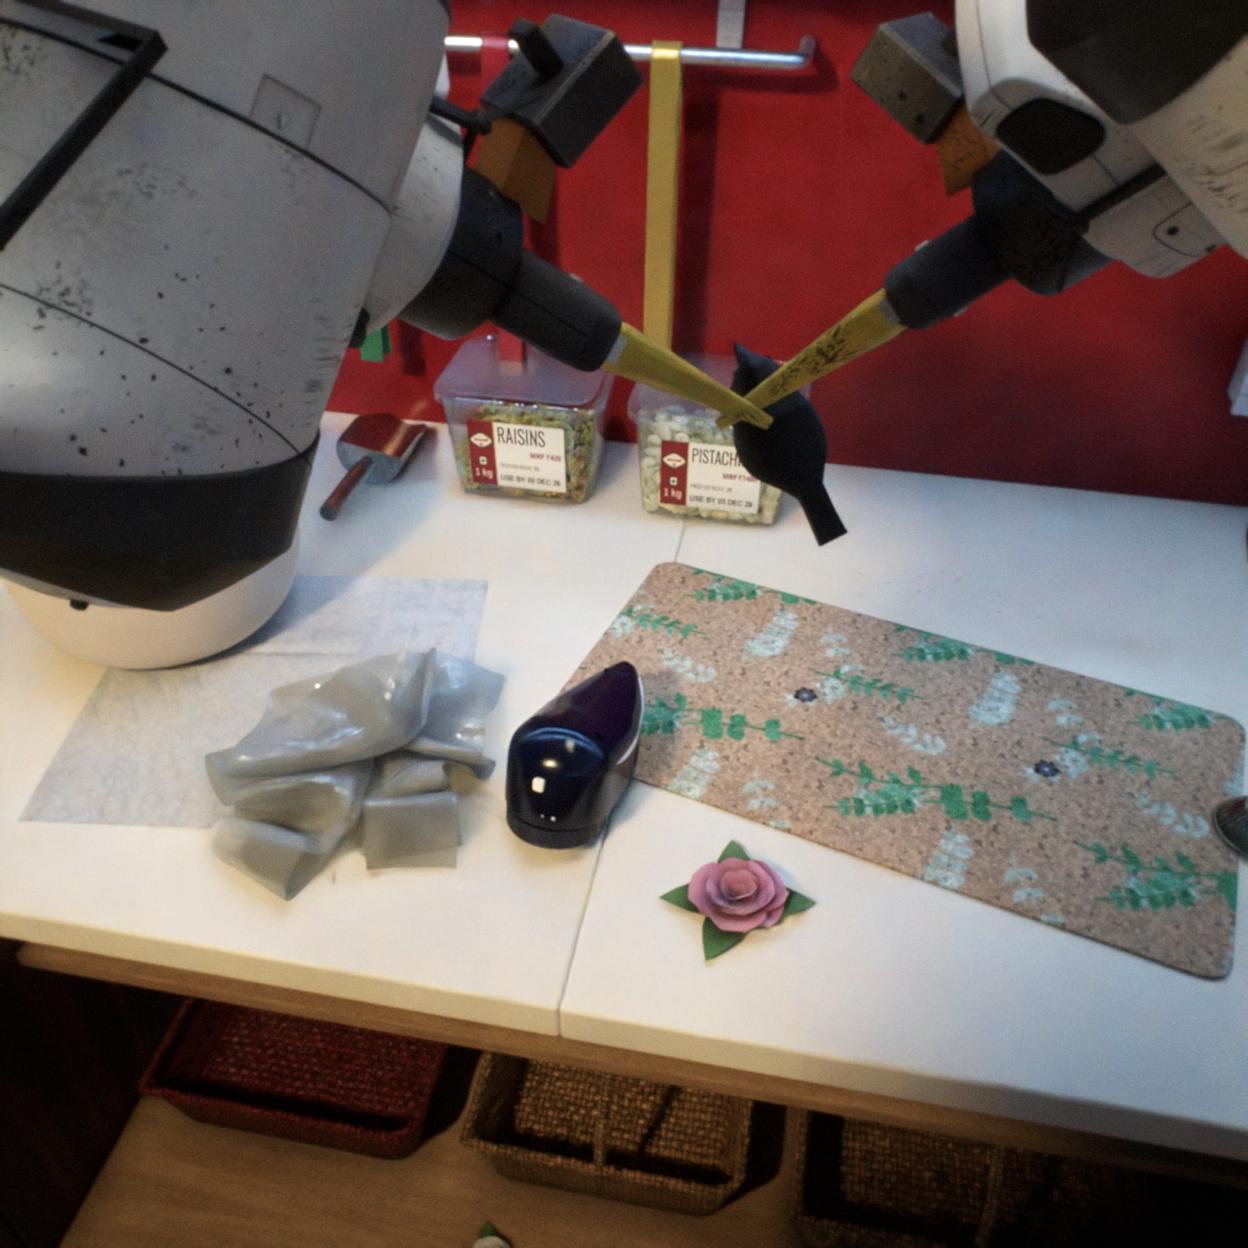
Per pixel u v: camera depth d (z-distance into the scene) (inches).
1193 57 9.72
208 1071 53.71
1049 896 27.28
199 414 9.49
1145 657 34.41
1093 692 32.98
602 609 36.00
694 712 32.17
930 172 35.96
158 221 8.90
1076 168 14.54
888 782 30.14
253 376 9.72
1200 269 36.23
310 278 9.82
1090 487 41.59
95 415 8.94
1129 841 28.64
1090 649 34.68
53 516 8.92
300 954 25.97
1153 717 32.18
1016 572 37.75
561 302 15.47
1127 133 13.99
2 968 41.95
